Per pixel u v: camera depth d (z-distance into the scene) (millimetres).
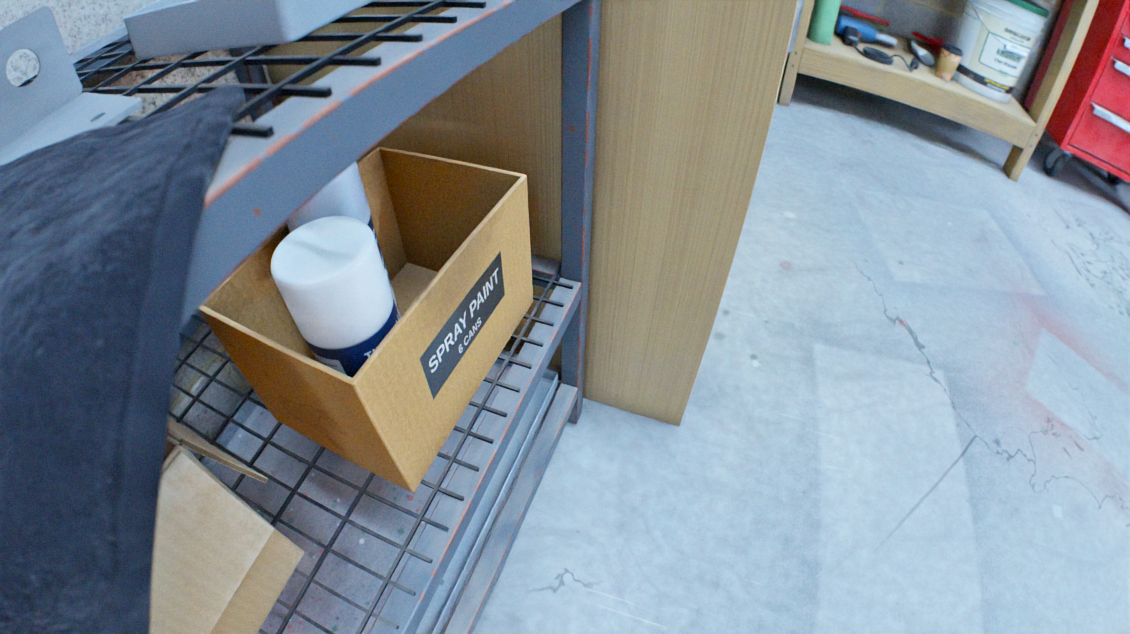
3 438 65
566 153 447
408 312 313
